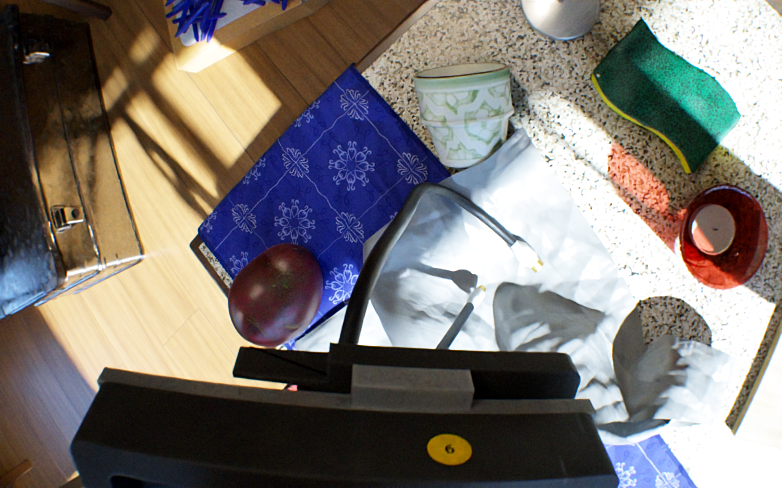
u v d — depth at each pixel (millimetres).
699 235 377
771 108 359
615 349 409
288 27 1253
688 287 402
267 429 93
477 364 110
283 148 484
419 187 346
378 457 90
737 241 384
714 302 396
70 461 1744
